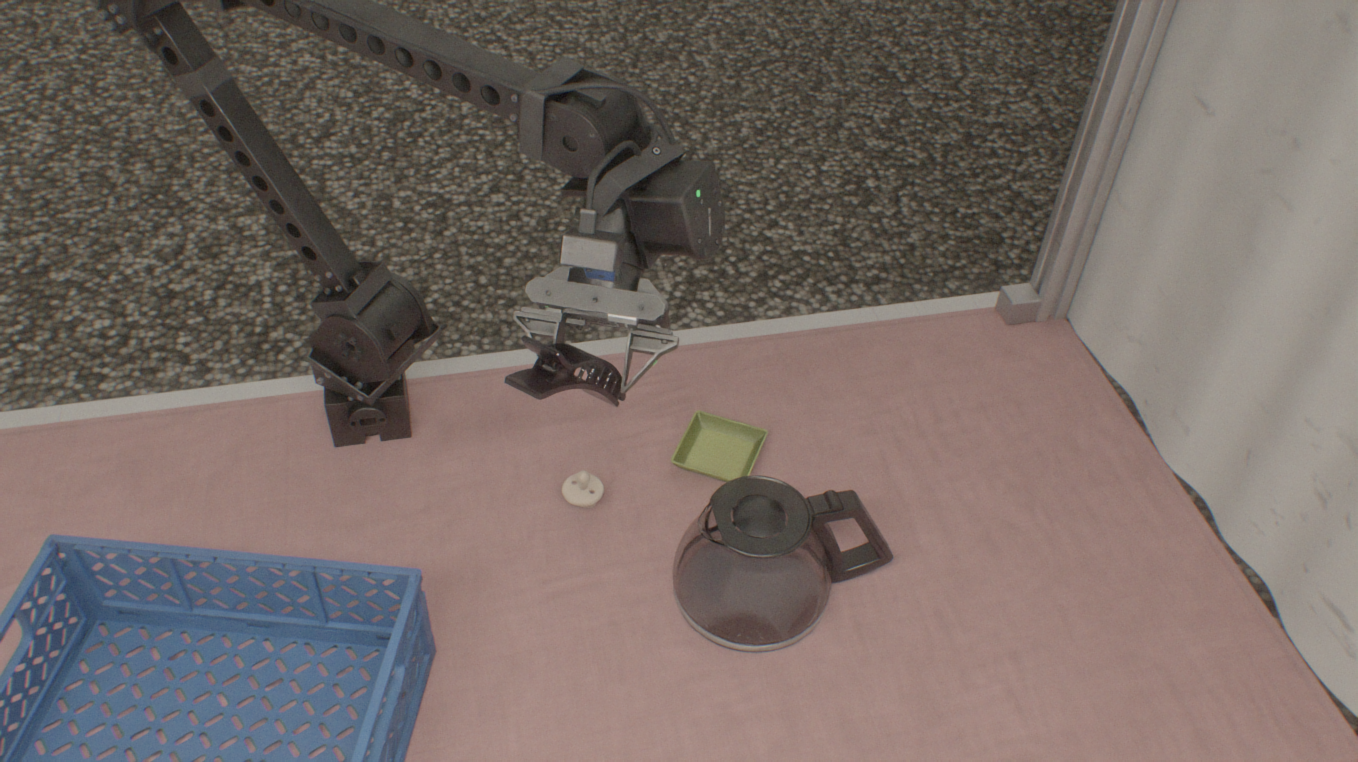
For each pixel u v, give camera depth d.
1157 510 1.294
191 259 2.811
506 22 3.692
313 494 1.271
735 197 3.066
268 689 1.103
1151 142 1.298
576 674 1.124
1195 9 1.201
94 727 1.062
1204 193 1.236
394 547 1.224
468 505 1.267
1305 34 1.070
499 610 1.173
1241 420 1.229
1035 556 1.243
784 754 1.072
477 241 2.898
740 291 2.795
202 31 3.582
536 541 1.235
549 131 0.932
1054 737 1.094
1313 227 1.090
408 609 1.018
